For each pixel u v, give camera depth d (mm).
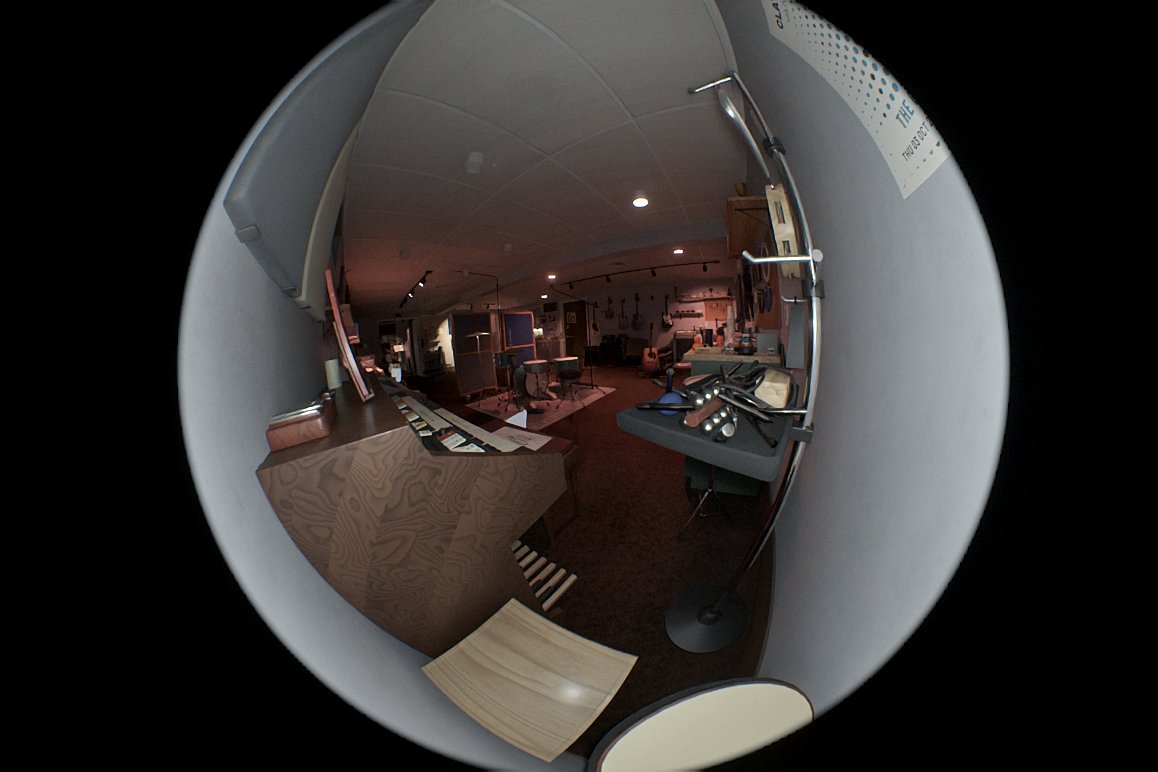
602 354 6459
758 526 804
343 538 108
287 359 206
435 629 155
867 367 241
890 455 125
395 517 191
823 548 225
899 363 132
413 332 6486
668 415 386
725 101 85
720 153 906
